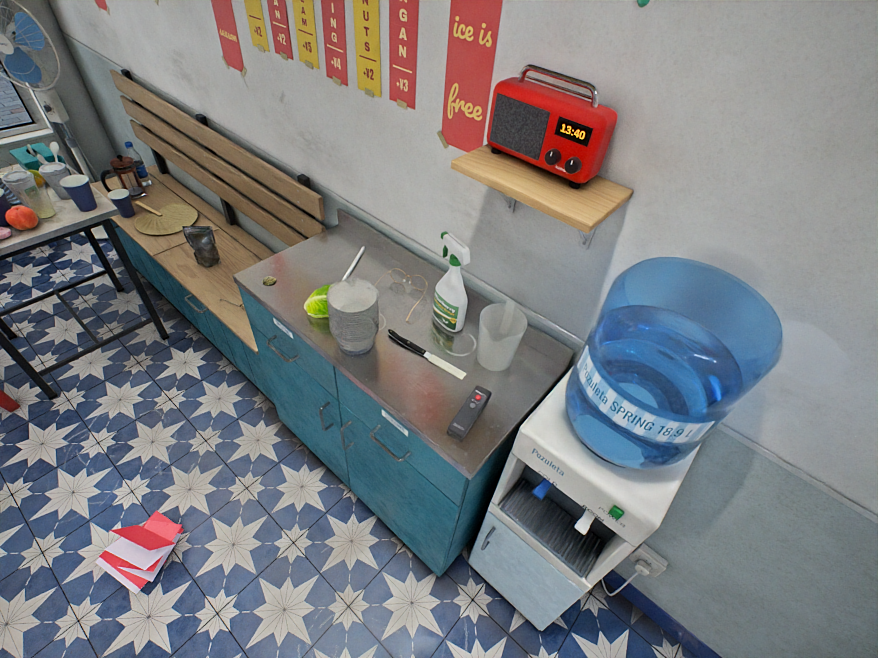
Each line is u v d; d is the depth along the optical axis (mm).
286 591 1537
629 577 1528
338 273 1397
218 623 1460
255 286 1327
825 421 845
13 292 2412
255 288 1321
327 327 1234
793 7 602
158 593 1505
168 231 2140
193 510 1699
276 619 1479
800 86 636
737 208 764
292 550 1628
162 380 2094
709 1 655
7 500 1674
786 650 1211
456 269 1139
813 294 754
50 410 1944
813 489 926
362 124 1277
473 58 946
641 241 906
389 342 1213
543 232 1052
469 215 1181
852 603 1002
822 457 883
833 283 728
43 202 1741
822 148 654
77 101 2739
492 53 913
